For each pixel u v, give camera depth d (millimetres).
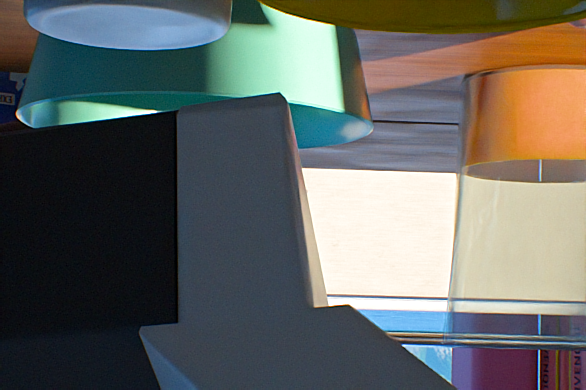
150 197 55
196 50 481
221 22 275
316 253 63
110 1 260
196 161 56
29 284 51
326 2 278
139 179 56
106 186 56
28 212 55
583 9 269
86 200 55
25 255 53
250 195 54
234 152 56
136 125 59
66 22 277
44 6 266
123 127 59
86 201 55
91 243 53
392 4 284
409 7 284
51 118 572
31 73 519
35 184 56
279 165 55
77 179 56
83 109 589
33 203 55
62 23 278
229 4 278
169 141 58
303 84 492
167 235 52
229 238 52
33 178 57
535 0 277
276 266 50
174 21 274
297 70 493
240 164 55
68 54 498
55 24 279
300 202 53
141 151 57
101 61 487
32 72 518
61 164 57
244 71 482
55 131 59
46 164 57
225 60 482
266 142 56
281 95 60
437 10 284
